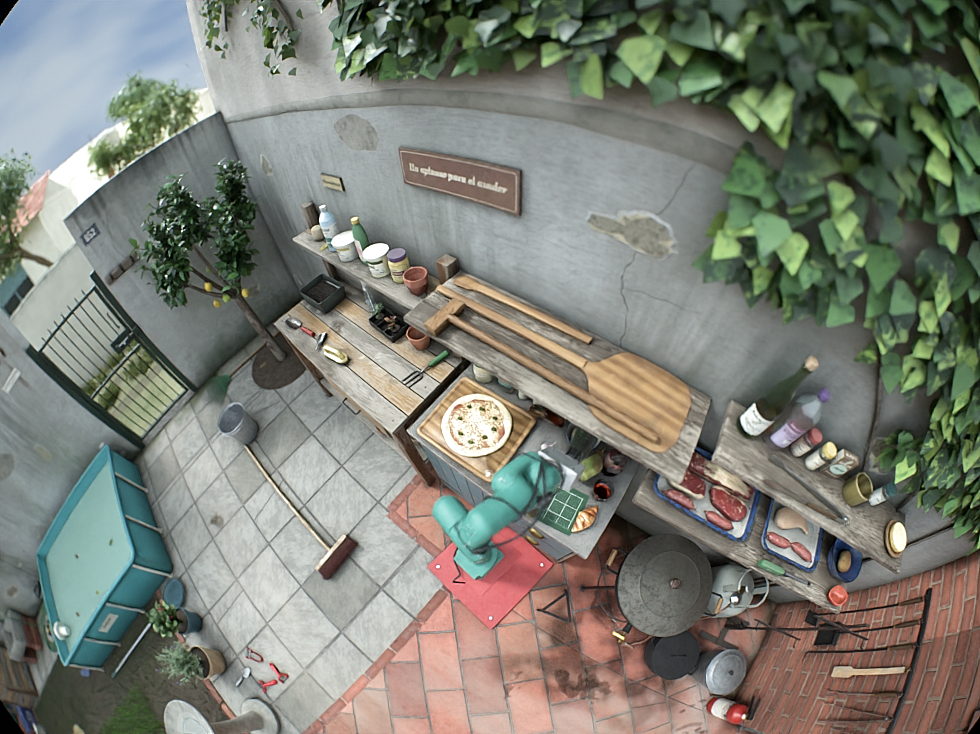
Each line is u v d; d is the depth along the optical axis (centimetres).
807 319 56.6
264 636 142.0
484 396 147.9
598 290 94.2
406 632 154.7
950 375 26.8
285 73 100.2
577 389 90.1
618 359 98.7
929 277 25.5
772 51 26.9
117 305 160.1
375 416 147.8
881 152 21.1
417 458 175.8
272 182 186.0
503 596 168.0
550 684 135.1
